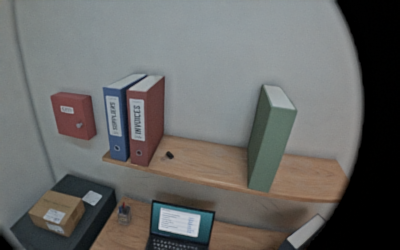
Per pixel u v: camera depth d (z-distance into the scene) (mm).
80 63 927
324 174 620
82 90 988
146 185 1107
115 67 872
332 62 583
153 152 754
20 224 868
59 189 1143
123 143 688
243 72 704
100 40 844
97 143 1104
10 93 1012
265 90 610
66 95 976
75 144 1175
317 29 564
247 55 677
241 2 617
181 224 882
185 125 870
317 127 682
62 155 1270
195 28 700
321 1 524
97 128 1057
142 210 1090
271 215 910
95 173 1222
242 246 861
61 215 854
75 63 937
